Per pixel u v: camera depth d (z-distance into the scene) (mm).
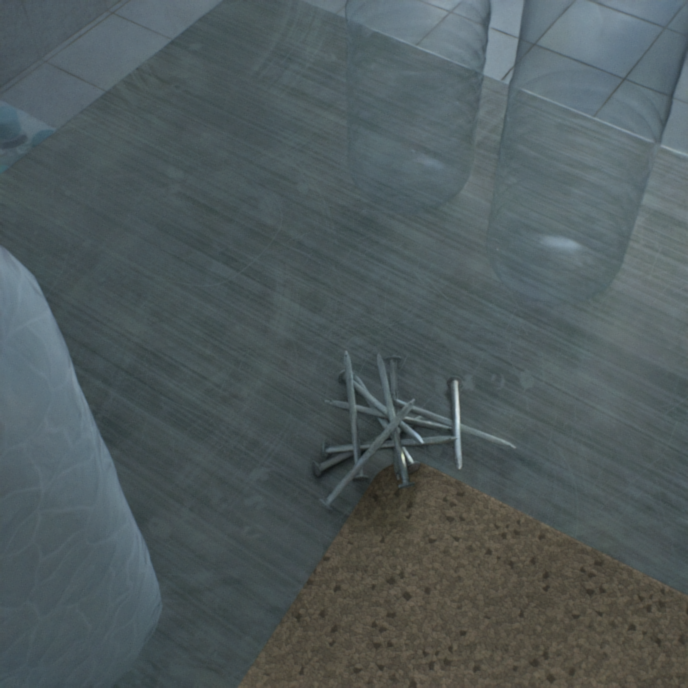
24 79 2027
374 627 491
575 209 669
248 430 565
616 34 2090
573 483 542
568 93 1975
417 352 598
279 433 564
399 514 528
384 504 532
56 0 2032
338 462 548
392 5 2165
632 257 642
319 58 773
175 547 522
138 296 628
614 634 487
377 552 515
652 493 537
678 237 652
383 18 2136
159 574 513
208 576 512
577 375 586
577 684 472
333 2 2175
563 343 600
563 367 589
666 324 608
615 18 2124
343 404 557
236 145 713
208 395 581
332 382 585
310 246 652
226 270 640
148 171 697
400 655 482
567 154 702
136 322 615
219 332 609
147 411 574
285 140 715
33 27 2013
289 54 776
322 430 565
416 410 552
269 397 579
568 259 641
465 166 696
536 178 688
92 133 723
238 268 641
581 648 483
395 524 525
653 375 585
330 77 758
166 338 607
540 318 612
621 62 2033
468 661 480
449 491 536
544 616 493
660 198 674
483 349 598
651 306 617
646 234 654
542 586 502
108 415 573
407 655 482
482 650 483
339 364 593
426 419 568
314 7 814
